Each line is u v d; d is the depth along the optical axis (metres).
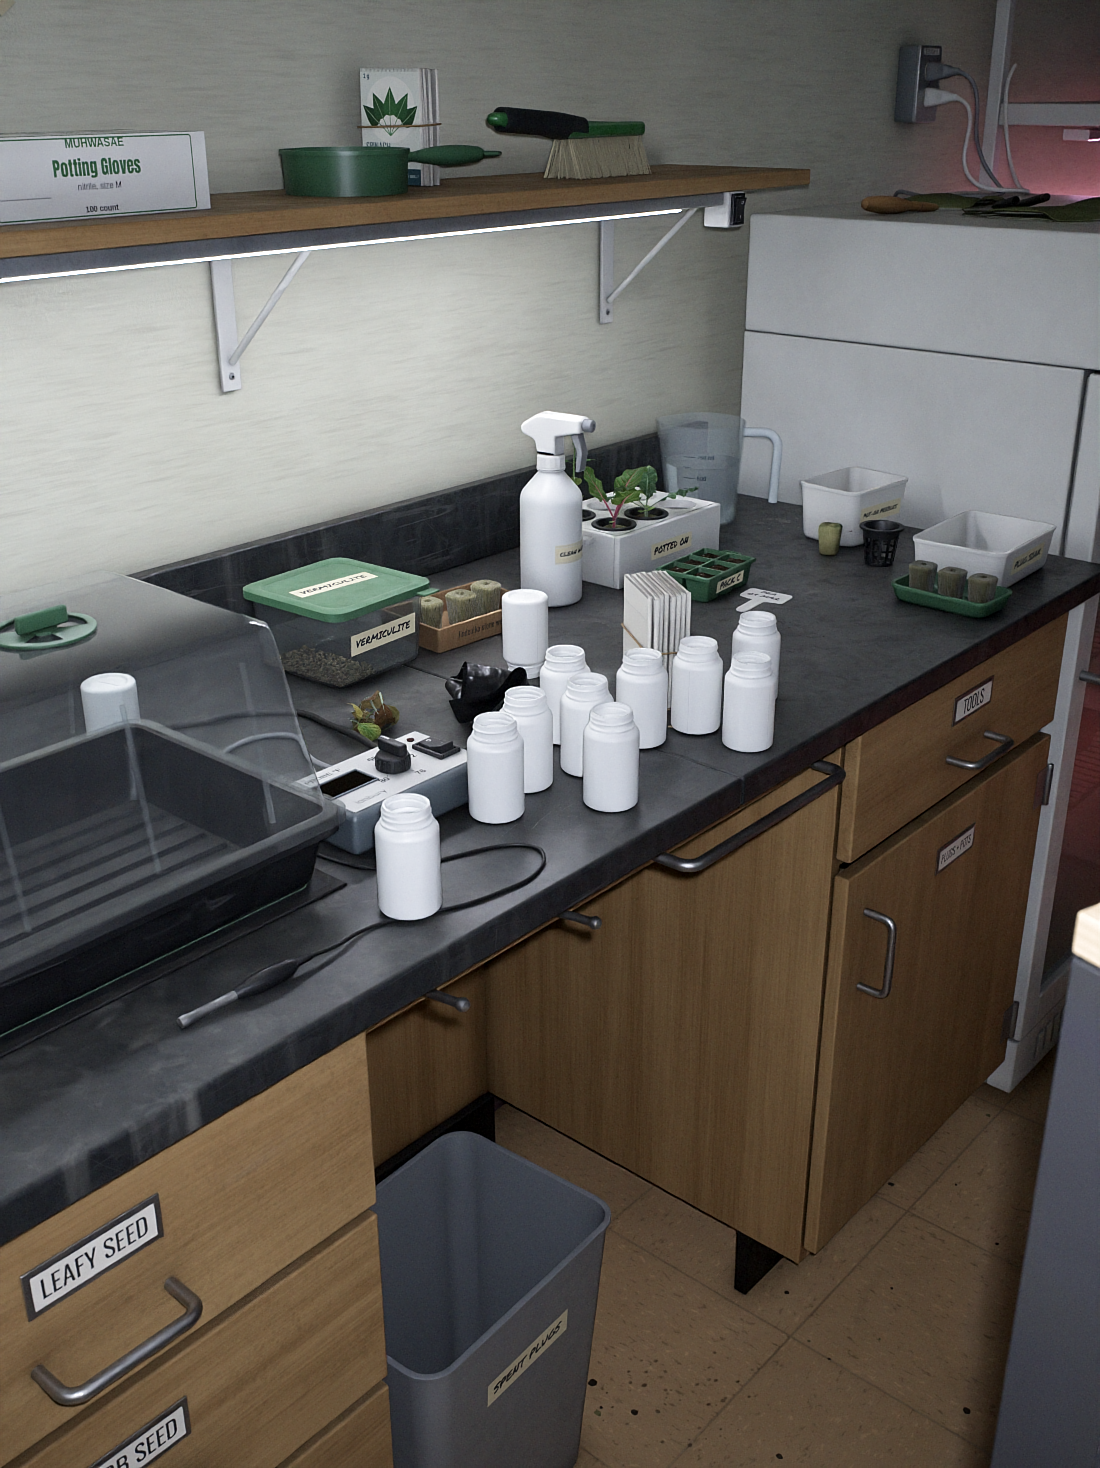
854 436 2.130
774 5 2.145
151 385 1.526
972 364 1.980
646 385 2.150
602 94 1.921
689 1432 1.760
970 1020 2.059
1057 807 2.111
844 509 1.960
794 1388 1.819
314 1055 0.989
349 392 1.729
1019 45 2.728
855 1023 1.758
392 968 1.042
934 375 2.020
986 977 2.062
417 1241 1.700
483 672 1.456
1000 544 1.934
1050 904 2.200
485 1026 2.155
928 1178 2.168
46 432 1.450
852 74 2.342
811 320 2.119
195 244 1.259
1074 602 1.834
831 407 2.140
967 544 1.956
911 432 2.069
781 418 2.201
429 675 1.561
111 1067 0.938
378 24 1.623
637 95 1.973
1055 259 1.865
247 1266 1.052
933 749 1.722
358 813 1.177
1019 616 1.724
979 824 1.893
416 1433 1.432
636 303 2.084
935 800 1.766
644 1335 1.898
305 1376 1.136
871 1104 1.863
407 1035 2.023
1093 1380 0.544
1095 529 1.942
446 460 1.880
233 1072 0.937
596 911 1.924
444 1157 1.710
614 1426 1.769
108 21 1.388
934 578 1.778
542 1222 1.671
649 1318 1.924
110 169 1.232
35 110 1.357
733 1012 1.815
